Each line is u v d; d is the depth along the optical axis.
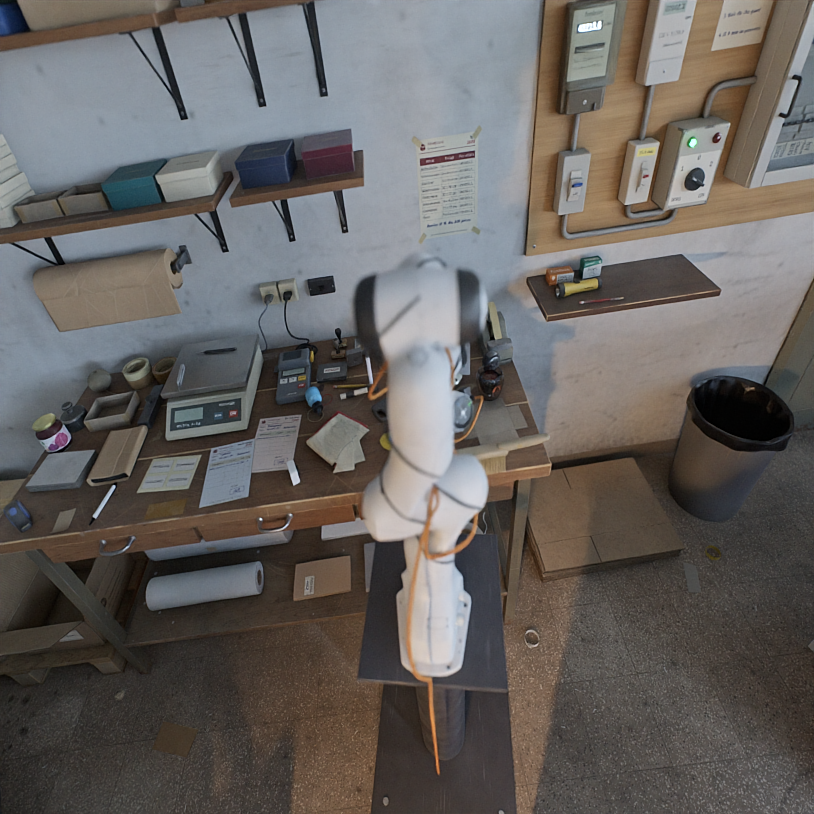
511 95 1.372
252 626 1.705
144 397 1.667
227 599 1.792
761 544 1.930
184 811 1.527
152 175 1.252
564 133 1.425
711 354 1.981
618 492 2.091
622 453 2.292
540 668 1.702
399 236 1.594
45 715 1.793
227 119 1.357
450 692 1.226
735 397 1.980
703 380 1.957
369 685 1.730
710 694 1.583
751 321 1.897
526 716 1.601
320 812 1.484
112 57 1.256
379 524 0.821
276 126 1.376
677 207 1.488
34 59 1.248
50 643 1.578
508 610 1.758
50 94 1.294
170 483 1.353
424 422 0.673
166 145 1.385
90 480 1.384
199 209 1.255
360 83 1.328
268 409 1.537
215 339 1.774
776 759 1.445
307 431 1.441
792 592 1.784
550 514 2.055
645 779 1.447
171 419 1.481
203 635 1.712
